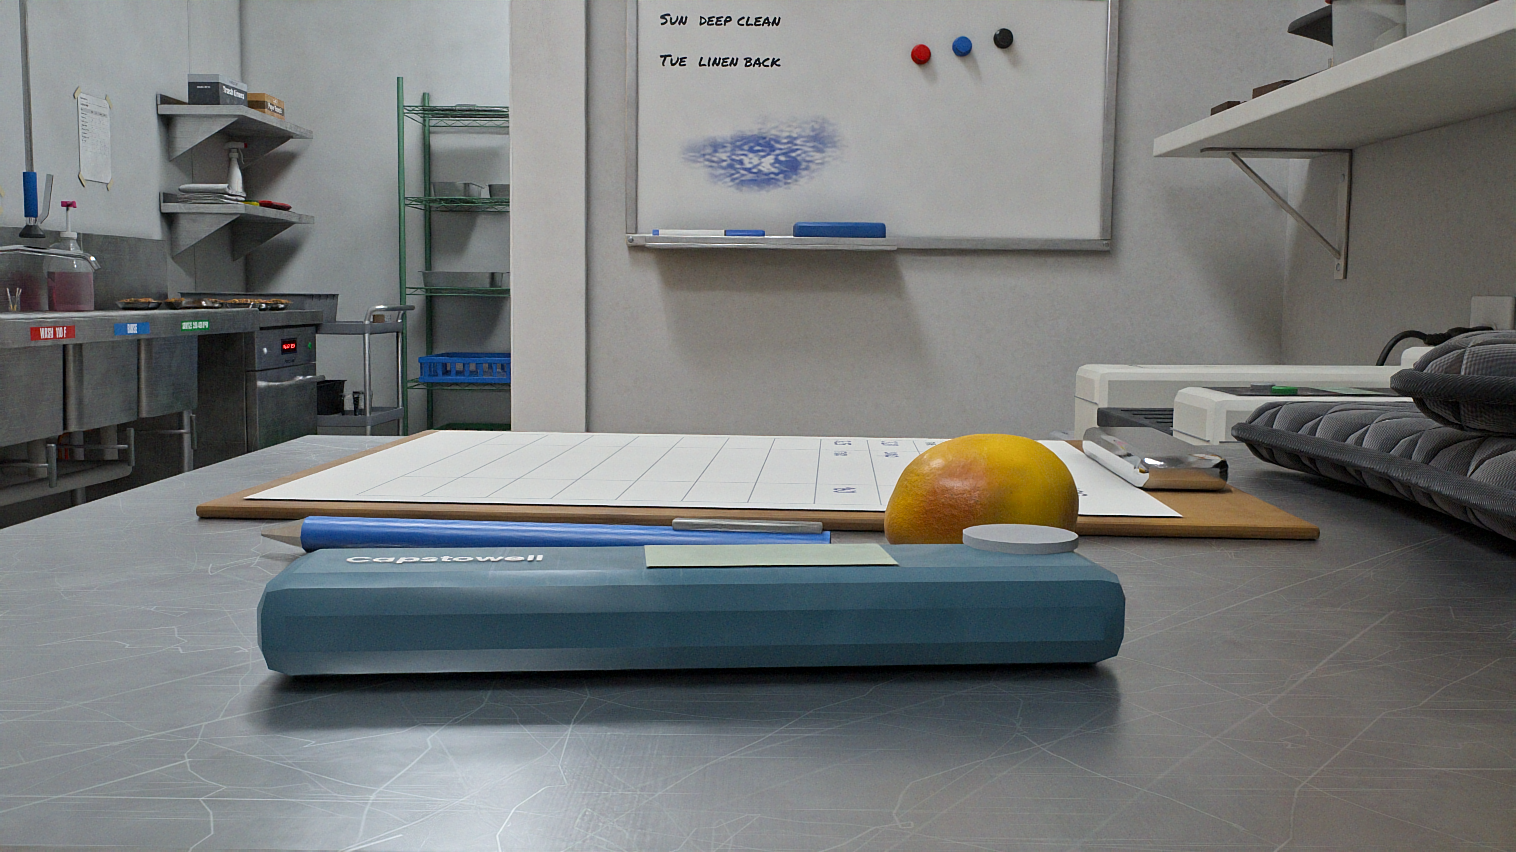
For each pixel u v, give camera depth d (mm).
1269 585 318
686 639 233
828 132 1700
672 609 233
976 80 1693
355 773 187
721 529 331
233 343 4515
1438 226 1332
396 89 5951
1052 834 169
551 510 391
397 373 5561
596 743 201
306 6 5919
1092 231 1710
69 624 269
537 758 194
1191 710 220
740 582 235
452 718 212
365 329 5134
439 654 230
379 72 5944
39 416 3237
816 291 1730
